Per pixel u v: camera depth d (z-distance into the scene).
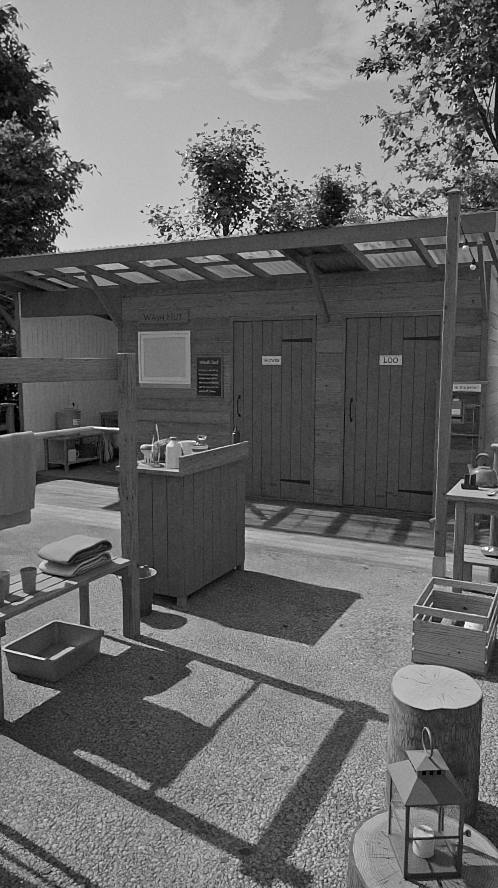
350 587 4.416
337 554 5.180
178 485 3.948
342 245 5.816
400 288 6.437
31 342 8.906
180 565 4.008
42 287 8.349
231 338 7.323
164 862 1.975
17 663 3.159
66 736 2.642
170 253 6.508
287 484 7.233
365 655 3.384
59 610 3.990
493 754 2.527
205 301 7.433
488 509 3.806
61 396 9.493
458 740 2.019
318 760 2.486
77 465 9.658
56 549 3.280
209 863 1.972
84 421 9.974
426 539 5.632
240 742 2.603
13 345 10.104
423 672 2.240
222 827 2.125
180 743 2.595
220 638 3.589
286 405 7.131
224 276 7.725
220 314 7.366
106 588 4.383
